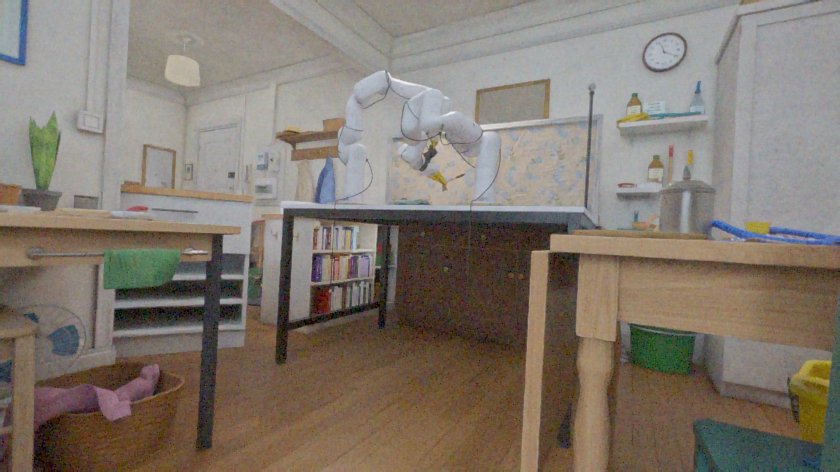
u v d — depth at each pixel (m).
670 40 2.540
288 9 2.626
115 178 1.801
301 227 2.703
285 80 4.444
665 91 2.565
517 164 2.487
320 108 4.179
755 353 1.845
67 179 1.658
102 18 1.740
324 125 3.856
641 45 2.644
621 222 2.675
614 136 2.712
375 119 3.793
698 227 0.805
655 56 2.581
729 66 2.099
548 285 0.578
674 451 1.364
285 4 2.598
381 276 2.903
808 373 1.007
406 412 1.553
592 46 2.802
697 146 2.469
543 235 2.488
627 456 1.314
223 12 3.288
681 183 0.828
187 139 5.496
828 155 1.744
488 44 3.212
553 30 2.946
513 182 2.496
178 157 5.462
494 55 3.182
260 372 1.901
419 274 2.953
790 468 0.495
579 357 0.587
